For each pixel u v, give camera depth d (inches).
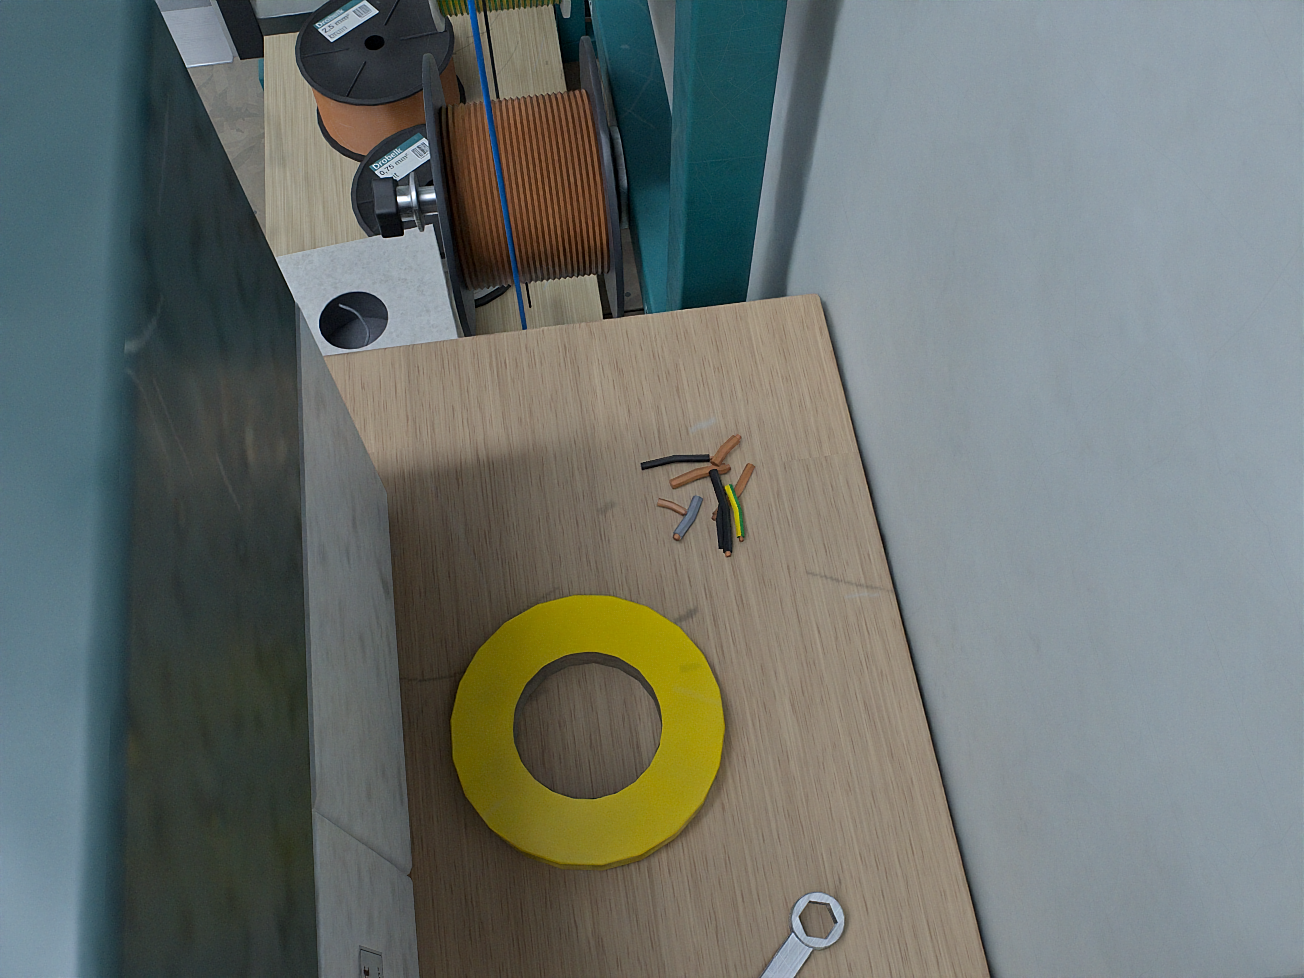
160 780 8.25
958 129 14.84
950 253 15.77
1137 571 11.68
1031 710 15.08
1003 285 14.10
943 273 16.15
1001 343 14.42
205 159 11.62
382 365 22.07
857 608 20.12
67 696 7.70
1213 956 11.12
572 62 69.61
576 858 17.71
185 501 9.64
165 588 8.90
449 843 18.44
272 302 13.73
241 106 68.06
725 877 18.26
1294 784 9.43
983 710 16.97
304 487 14.16
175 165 10.59
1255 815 10.08
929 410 17.60
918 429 18.27
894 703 19.43
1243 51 8.79
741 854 18.41
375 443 21.39
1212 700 10.56
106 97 9.86
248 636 10.92
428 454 21.30
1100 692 12.92
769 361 22.17
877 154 18.40
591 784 18.85
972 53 14.03
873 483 21.41
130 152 9.68
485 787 18.15
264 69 63.16
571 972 17.66
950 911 18.06
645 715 19.32
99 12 10.28
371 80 57.00
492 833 18.51
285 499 13.08
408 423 21.56
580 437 21.46
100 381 8.71
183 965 8.17
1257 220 8.92
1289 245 8.58
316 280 48.63
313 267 48.91
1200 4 9.25
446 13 39.10
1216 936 11.02
